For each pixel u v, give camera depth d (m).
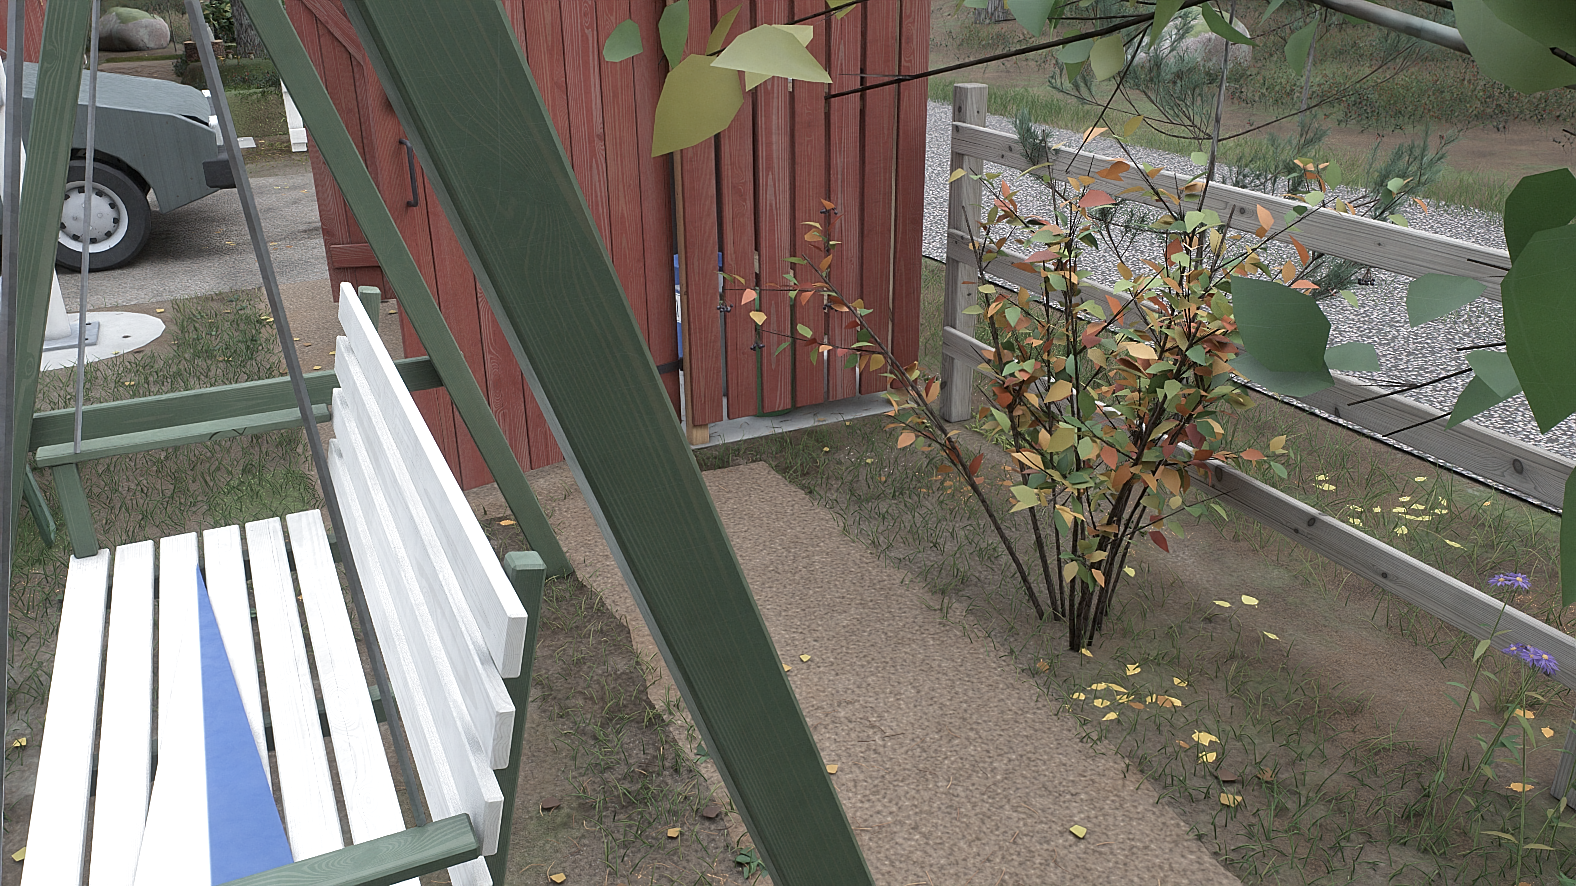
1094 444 2.232
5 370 0.978
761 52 0.379
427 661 1.565
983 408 3.023
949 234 3.900
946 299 4.033
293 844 1.596
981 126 3.781
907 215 4.003
